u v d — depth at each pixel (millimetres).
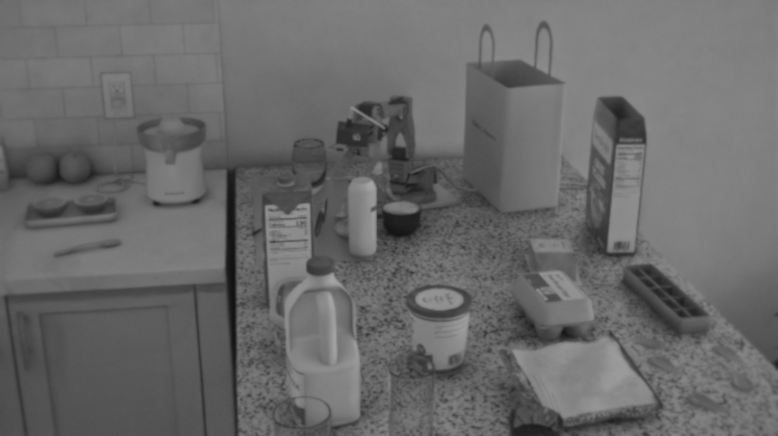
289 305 1447
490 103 2308
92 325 2079
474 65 2444
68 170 2476
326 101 2595
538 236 2177
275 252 1811
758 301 3011
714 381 1612
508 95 2208
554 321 1713
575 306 1718
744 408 1537
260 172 2574
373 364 1659
